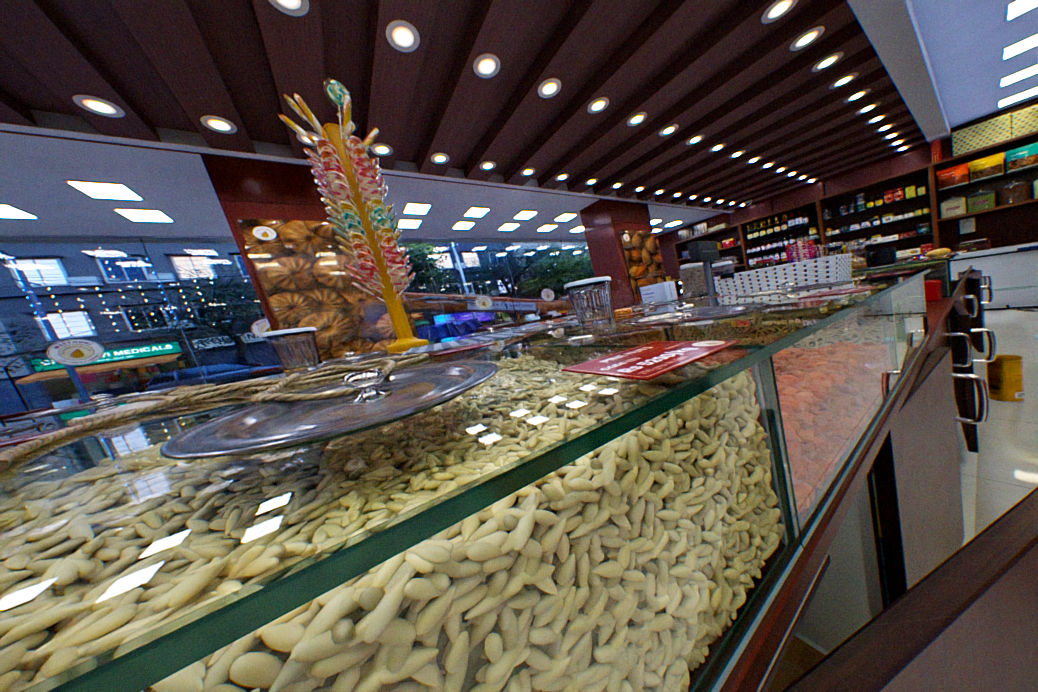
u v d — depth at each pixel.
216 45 1.186
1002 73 2.319
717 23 1.450
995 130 2.982
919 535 0.437
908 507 0.405
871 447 0.289
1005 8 1.661
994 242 3.225
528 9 1.165
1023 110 2.871
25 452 0.180
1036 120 2.837
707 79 1.833
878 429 0.315
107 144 1.548
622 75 1.585
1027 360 1.682
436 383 0.229
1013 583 0.185
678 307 0.415
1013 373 1.258
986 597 0.173
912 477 0.419
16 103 1.263
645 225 3.842
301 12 1.046
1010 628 0.187
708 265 1.265
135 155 1.656
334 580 0.051
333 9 1.125
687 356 0.153
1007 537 0.200
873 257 1.228
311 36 1.135
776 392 0.180
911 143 3.231
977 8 1.637
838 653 0.154
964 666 0.168
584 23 1.259
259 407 0.205
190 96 1.304
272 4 1.010
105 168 1.719
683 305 0.411
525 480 0.072
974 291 1.707
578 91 1.758
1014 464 0.928
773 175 3.663
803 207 4.289
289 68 1.248
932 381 0.499
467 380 0.182
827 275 0.967
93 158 1.629
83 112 1.298
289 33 1.112
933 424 0.499
